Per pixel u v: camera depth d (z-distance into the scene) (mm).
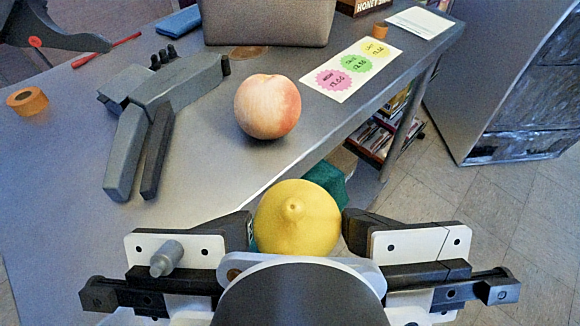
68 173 307
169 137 342
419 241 105
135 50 478
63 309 215
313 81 410
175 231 113
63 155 324
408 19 555
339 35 501
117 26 1778
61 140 341
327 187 935
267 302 62
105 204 282
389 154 958
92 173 307
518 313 955
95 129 353
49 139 342
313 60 446
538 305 971
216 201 289
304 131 349
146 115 337
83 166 314
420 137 1506
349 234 163
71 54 1649
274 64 437
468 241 106
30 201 281
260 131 301
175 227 270
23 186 294
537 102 1045
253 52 459
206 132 347
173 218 275
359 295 69
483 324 937
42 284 227
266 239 160
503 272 100
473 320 948
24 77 1519
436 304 100
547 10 777
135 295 100
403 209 1255
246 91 290
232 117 363
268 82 288
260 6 408
